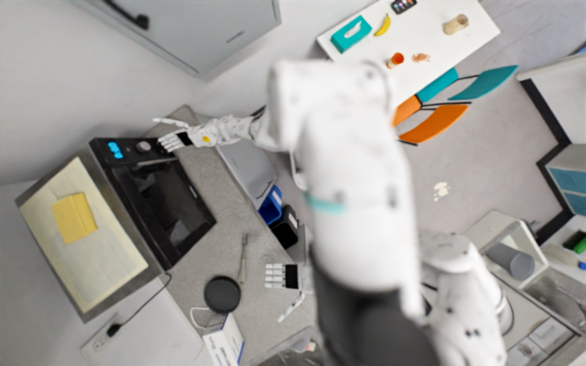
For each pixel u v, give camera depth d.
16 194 0.487
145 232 0.437
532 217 1.608
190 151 0.733
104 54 0.364
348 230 0.116
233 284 0.689
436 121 0.944
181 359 0.604
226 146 0.896
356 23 0.868
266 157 1.546
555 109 1.521
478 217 1.610
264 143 0.394
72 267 0.431
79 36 0.305
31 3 0.229
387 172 0.116
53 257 0.432
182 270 0.712
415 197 1.620
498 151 1.636
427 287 0.343
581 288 1.132
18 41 0.253
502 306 0.249
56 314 0.428
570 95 1.376
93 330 0.469
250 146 1.302
